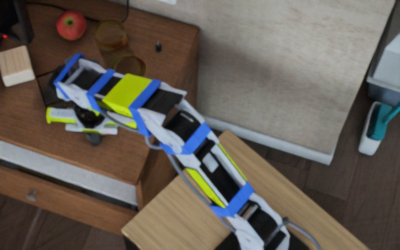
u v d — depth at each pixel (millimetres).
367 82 2430
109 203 1954
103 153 1739
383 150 2331
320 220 1649
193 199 1663
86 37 1867
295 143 2269
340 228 1642
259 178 1687
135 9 1905
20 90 1801
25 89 1803
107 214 2000
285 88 2014
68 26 1811
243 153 1711
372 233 2218
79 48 1854
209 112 2276
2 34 1785
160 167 1968
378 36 1683
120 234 2125
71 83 1499
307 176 2289
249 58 1944
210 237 1627
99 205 1955
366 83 2429
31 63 1833
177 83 1824
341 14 1660
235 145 1719
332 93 1957
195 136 1356
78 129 1678
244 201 1458
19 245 2174
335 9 1651
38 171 1983
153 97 1356
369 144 2261
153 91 1357
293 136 2234
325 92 1965
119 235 2197
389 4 1573
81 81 1491
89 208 2008
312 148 2261
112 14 1897
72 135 1756
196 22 1879
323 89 1955
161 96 1347
